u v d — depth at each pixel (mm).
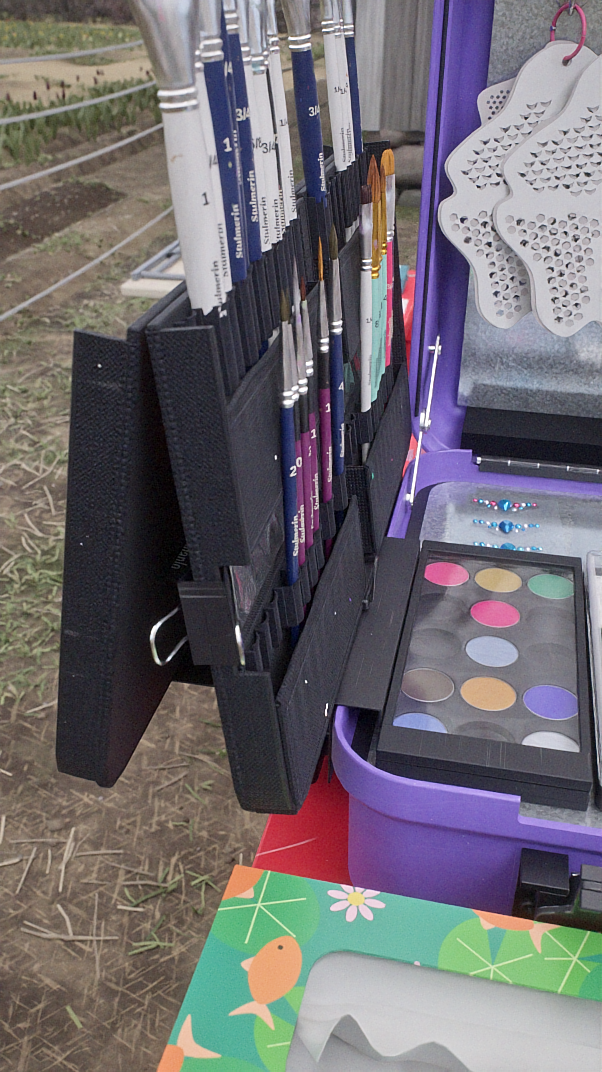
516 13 614
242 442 331
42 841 1516
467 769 427
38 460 2676
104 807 1578
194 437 309
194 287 315
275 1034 335
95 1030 1248
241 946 365
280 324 350
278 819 533
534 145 612
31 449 2725
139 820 1555
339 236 528
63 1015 1265
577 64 600
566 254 637
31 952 1345
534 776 422
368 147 617
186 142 293
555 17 596
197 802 1590
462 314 711
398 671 481
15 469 2627
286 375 358
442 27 586
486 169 620
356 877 468
